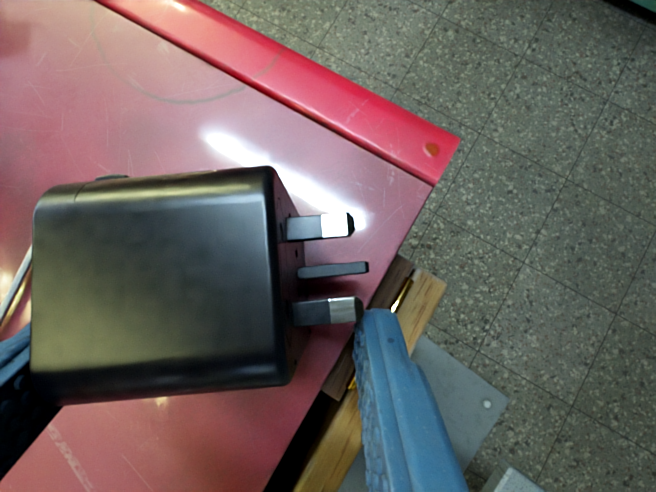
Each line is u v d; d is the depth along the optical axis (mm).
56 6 156
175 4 155
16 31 155
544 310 960
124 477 130
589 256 978
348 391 154
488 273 976
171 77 151
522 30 1072
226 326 65
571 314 958
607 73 1048
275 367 65
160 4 155
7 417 62
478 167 1017
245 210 68
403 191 142
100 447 131
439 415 61
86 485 130
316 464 149
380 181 143
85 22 155
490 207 1001
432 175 143
